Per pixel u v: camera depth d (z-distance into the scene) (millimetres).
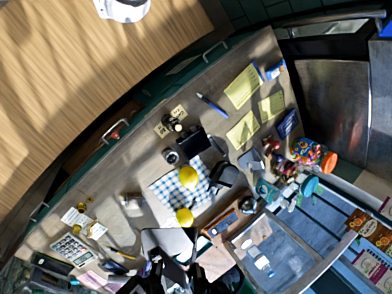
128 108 1215
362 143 513
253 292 2497
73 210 538
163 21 484
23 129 475
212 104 537
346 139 575
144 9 425
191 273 226
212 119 571
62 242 555
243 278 2489
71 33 415
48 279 799
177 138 559
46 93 461
